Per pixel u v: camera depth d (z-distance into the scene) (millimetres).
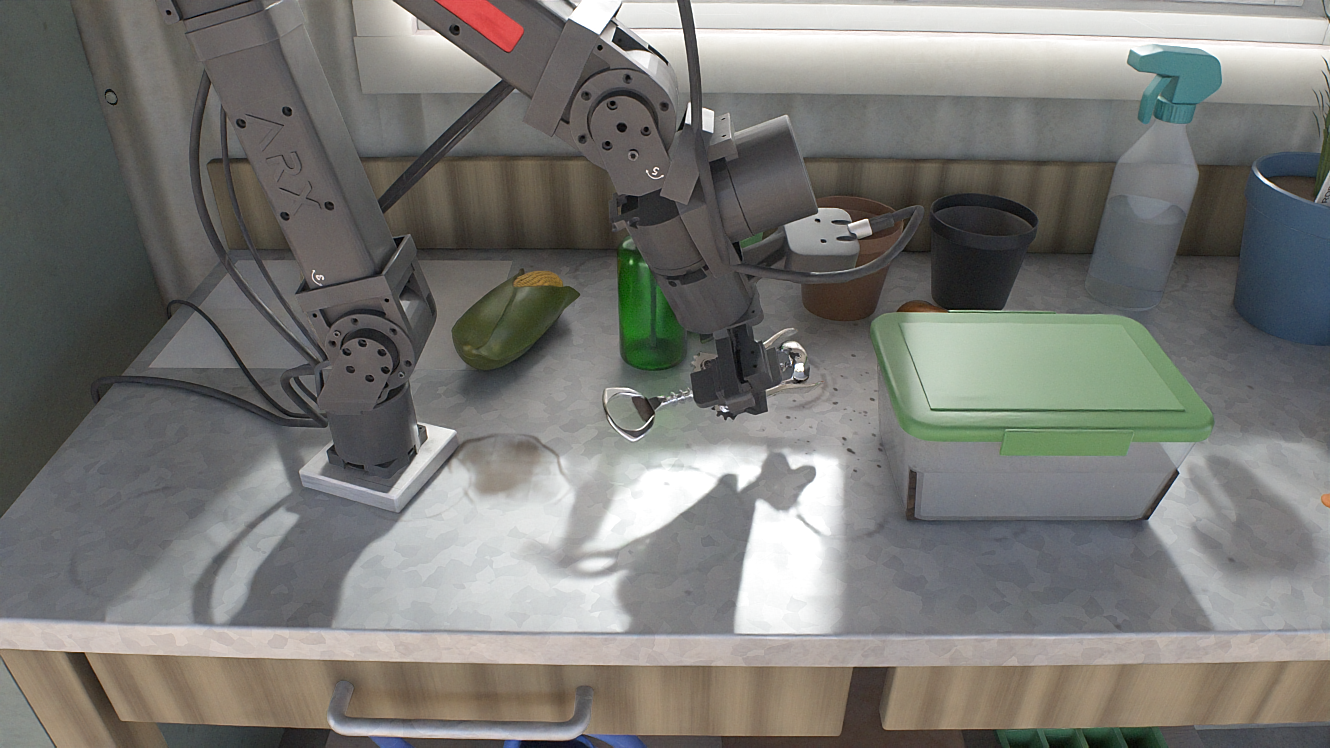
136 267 1030
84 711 663
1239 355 844
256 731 1336
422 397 787
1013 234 912
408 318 622
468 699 645
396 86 945
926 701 650
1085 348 669
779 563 628
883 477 702
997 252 852
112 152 978
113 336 987
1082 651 583
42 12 855
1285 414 767
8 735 875
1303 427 752
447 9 500
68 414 910
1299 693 646
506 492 686
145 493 684
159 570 619
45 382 874
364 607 594
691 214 552
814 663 590
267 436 742
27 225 845
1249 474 703
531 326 816
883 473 706
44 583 607
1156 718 661
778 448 731
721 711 649
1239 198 973
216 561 627
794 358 718
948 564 627
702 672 626
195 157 623
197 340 863
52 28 871
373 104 968
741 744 1228
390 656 591
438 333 873
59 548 635
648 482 697
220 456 721
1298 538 644
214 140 982
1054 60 923
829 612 592
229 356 840
